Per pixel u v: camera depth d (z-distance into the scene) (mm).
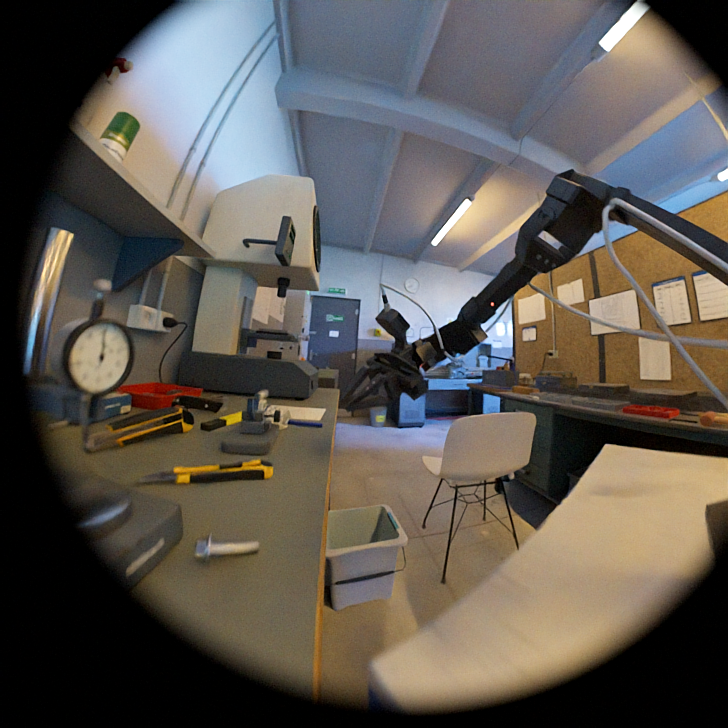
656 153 1525
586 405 1055
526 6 822
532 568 117
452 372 3710
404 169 2371
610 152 1653
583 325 1859
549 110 1471
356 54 1211
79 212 327
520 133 1626
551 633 70
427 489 1667
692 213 1005
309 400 886
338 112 1436
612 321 1585
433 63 1263
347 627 554
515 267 311
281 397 879
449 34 1058
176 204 683
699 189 1697
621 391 1125
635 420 762
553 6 784
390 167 2189
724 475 159
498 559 913
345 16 961
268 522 192
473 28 1003
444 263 4731
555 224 240
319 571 146
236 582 115
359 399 354
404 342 407
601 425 1326
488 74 1292
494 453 954
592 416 989
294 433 487
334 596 627
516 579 110
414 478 1849
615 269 1578
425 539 1092
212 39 547
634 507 159
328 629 535
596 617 72
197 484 224
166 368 726
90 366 105
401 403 3423
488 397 3817
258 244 875
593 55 873
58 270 113
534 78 1252
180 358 816
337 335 4002
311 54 1187
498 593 101
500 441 955
